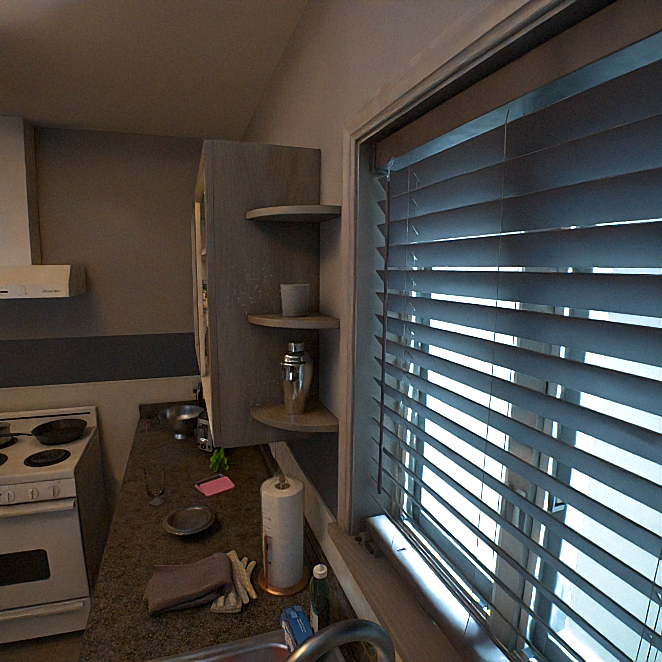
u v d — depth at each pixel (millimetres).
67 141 2146
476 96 537
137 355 2424
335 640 523
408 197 739
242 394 1098
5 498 1697
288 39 1316
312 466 1270
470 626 656
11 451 1971
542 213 485
